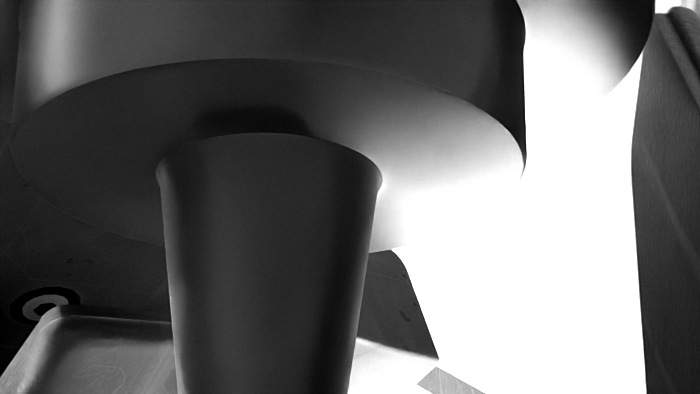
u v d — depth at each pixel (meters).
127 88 0.087
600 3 0.097
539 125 0.114
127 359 0.110
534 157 1.404
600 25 0.099
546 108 0.111
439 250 1.548
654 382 0.104
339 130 0.092
